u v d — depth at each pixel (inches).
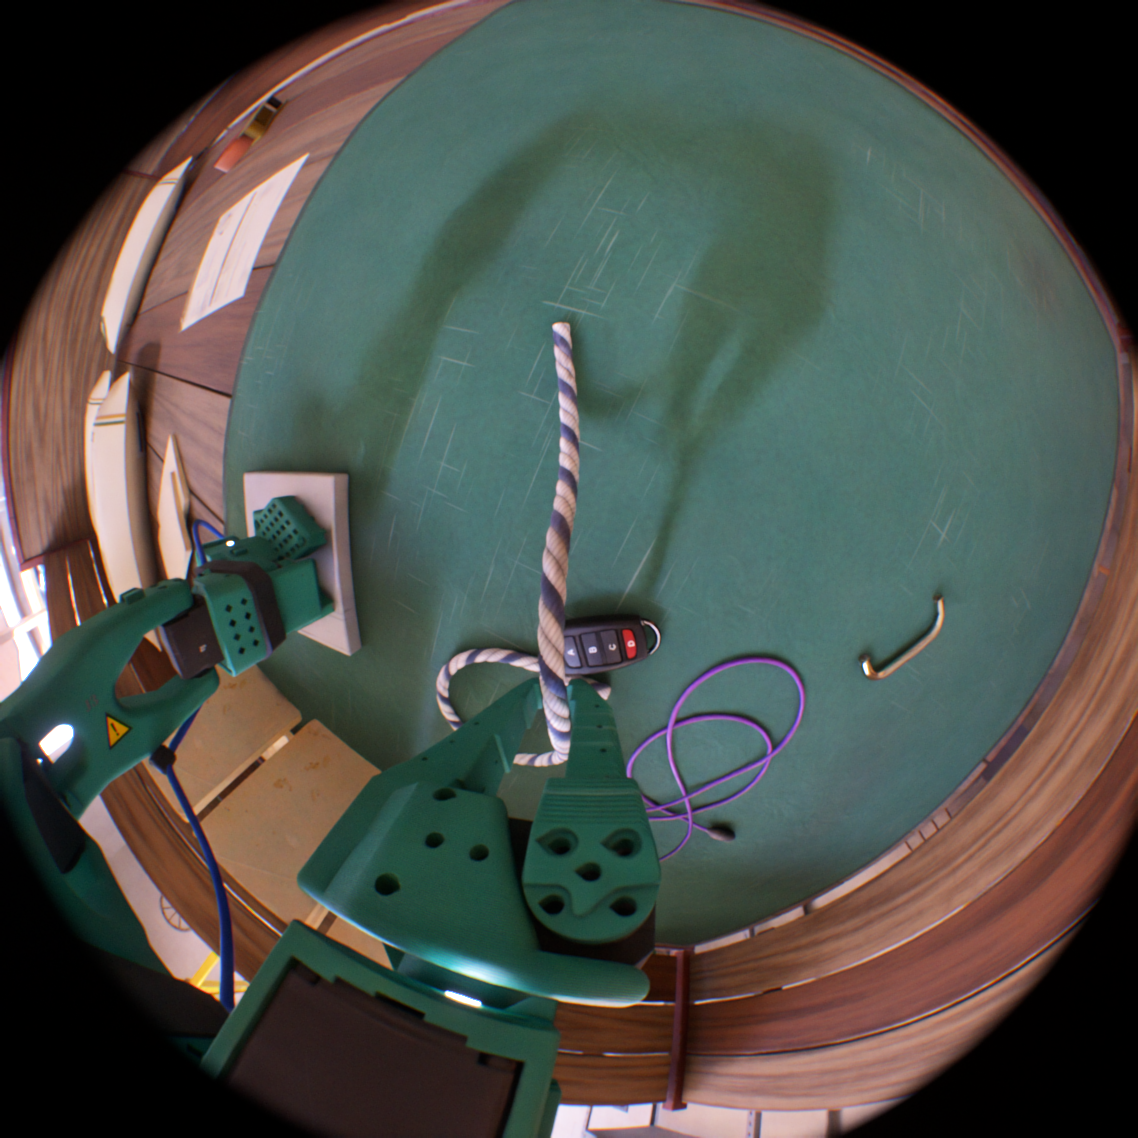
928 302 3.07
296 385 6.81
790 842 9.47
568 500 4.91
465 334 5.83
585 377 5.82
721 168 3.15
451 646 8.60
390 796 2.12
